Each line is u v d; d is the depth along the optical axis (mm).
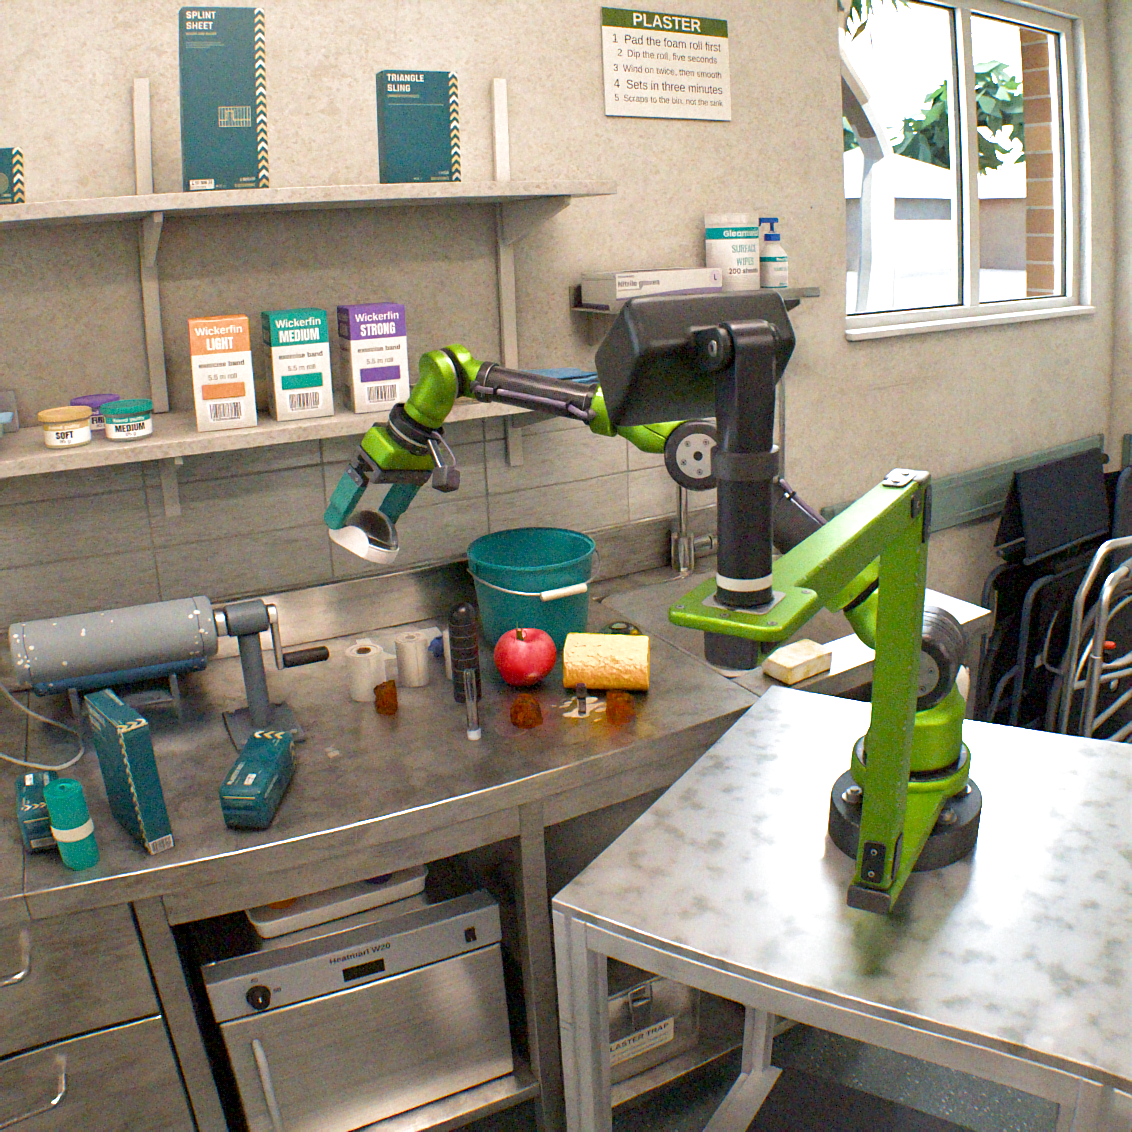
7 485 1376
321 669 1520
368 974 1169
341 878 1095
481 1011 1266
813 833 986
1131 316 2693
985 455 2484
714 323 491
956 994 710
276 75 1515
